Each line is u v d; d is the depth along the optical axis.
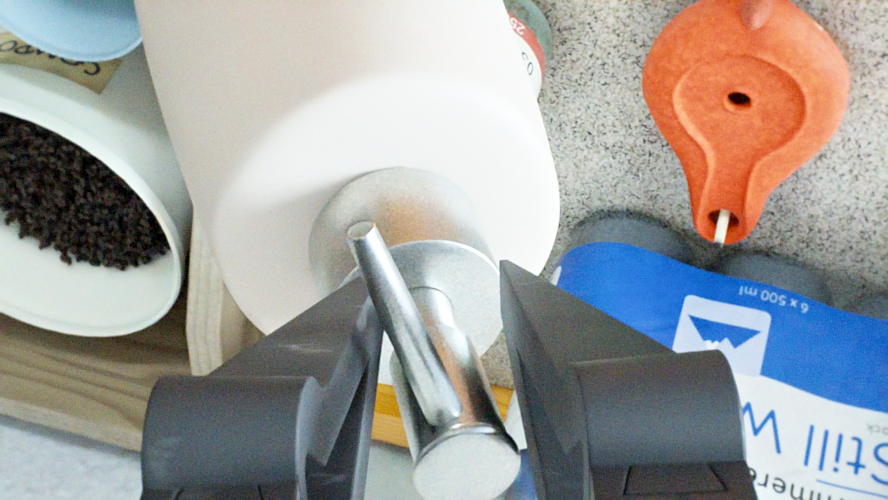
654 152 0.712
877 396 0.683
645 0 0.653
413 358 0.237
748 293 0.712
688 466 0.195
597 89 0.695
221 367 0.224
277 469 0.195
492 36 0.305
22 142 0.814
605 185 0.736
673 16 0.654
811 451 0.663
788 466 0.656
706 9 0.618
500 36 0.309
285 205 0.290
